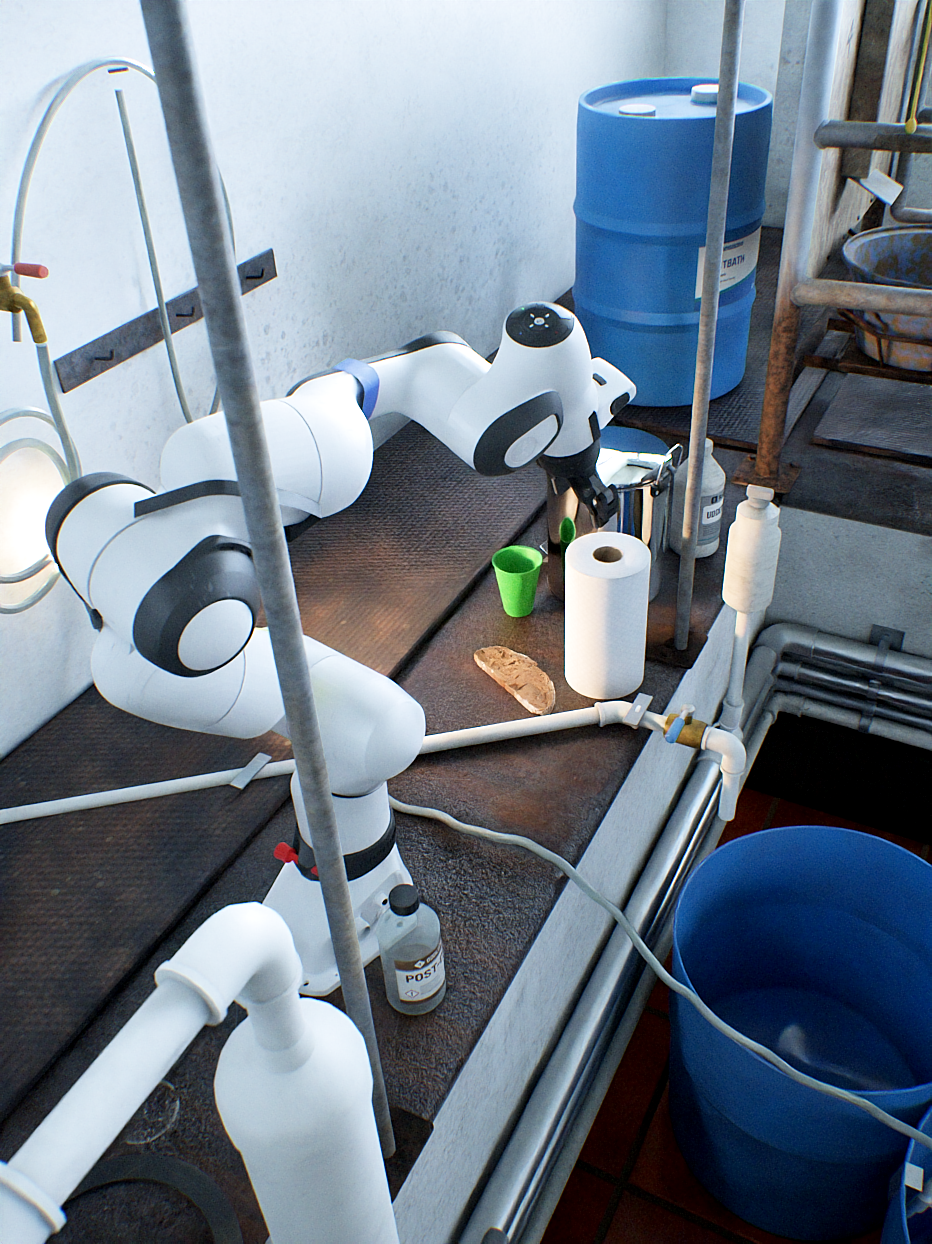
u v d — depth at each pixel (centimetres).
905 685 226.1
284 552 67.6
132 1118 117.0
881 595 216.9
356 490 96.9
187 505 88.1
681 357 235.6
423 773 157.0
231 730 104.1
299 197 192.4
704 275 140.1
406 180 221.6
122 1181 111.4
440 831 148.0
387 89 208.0
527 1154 140.9
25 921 136.4
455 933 134.6
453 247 245.5
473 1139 133.1
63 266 150.4
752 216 224.2
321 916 127.6
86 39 144.6
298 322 201.1
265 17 173.6
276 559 67.2
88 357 157.2
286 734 117.7
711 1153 171.5
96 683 95.6
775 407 210.0
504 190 260.6
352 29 194.0
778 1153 157.9
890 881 178.9
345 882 86.6
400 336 234.6
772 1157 159.3
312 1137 68.7
